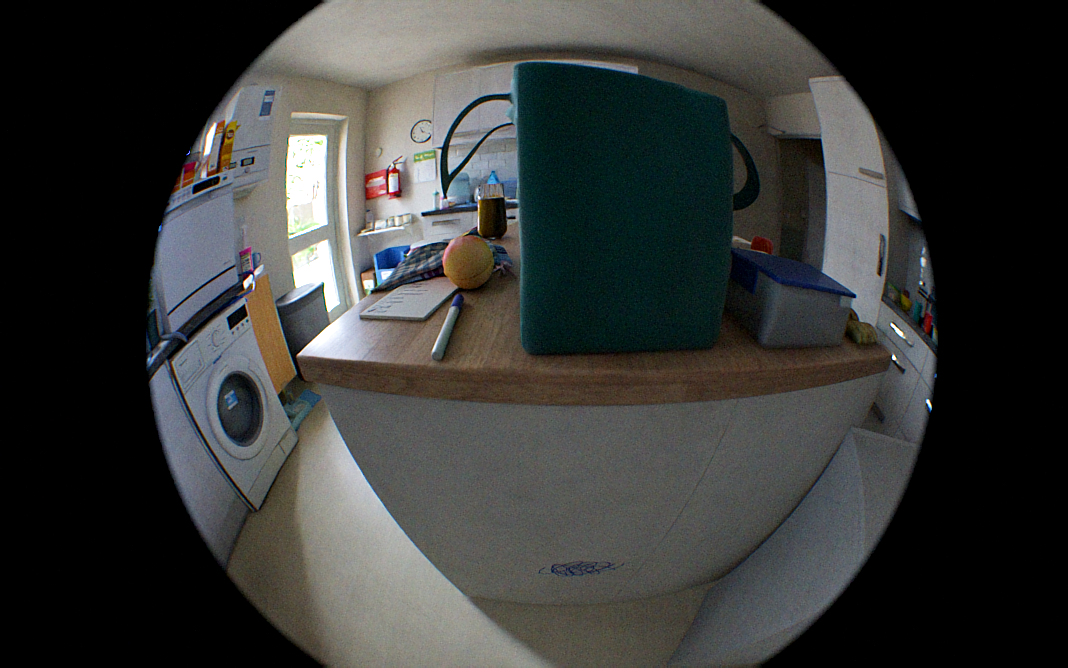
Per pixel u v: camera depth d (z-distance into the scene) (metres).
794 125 1.421
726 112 0.172
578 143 0.193
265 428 0.894
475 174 2.527
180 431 0.300
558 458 0.301
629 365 0.254
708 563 0.498
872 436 0.231
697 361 0.254
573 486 0.323
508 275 0.481
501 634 0.547
